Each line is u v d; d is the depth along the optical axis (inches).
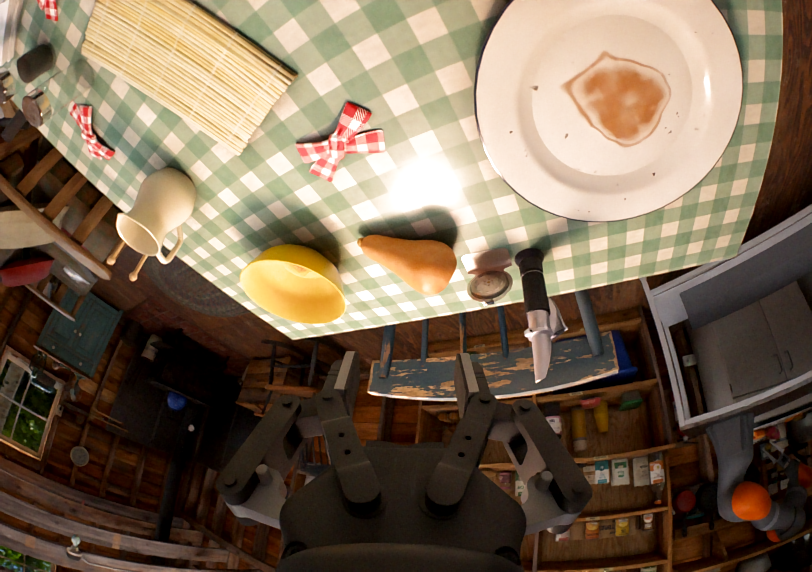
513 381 19.13
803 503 17.95
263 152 11.93
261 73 8.62
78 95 8.48
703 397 59.66
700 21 4.54
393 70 8.90
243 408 134.59
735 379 42.37
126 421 105.74
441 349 87.64
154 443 114.89
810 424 28.65
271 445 4.39
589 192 11.04
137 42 7.05
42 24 4.76
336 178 12.88
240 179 13.18
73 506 59.77
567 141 9.92
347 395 5.89
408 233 15.19
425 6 7.03
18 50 5.08
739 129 7.17
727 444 29.11
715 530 36.58
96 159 11.83
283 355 115.03
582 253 14.68
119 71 7.78
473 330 82.61
